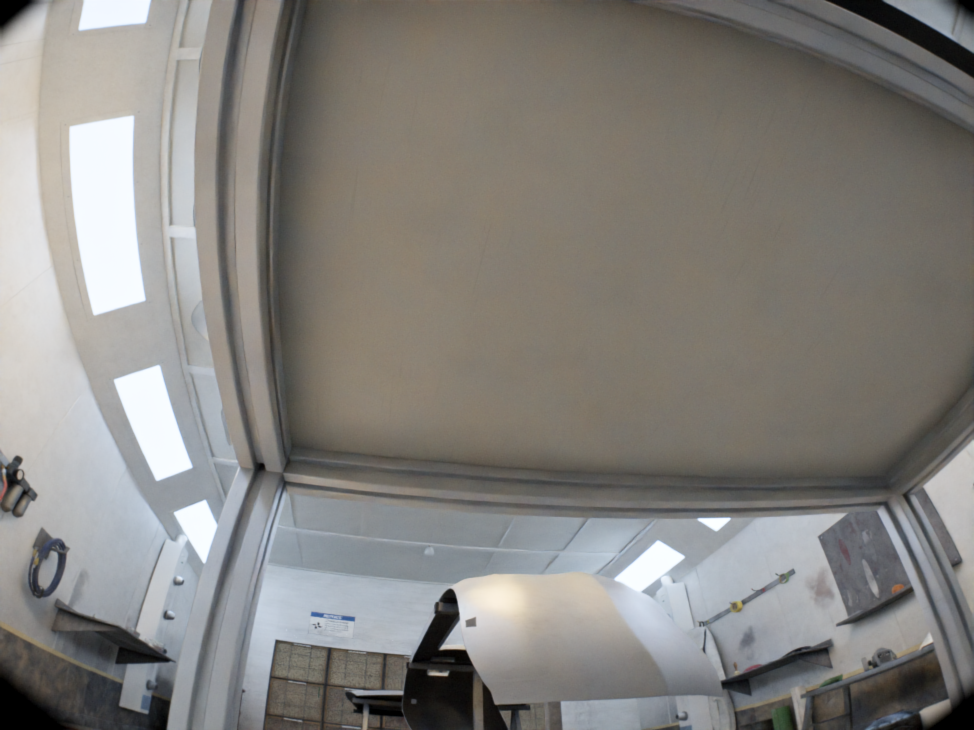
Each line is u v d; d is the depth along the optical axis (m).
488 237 0.428
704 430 0.602
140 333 2.657
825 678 2.264
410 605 4.973
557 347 0.510
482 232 0.424
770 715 2.491
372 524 4.327
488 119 0.356
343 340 0.499
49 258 1.965
